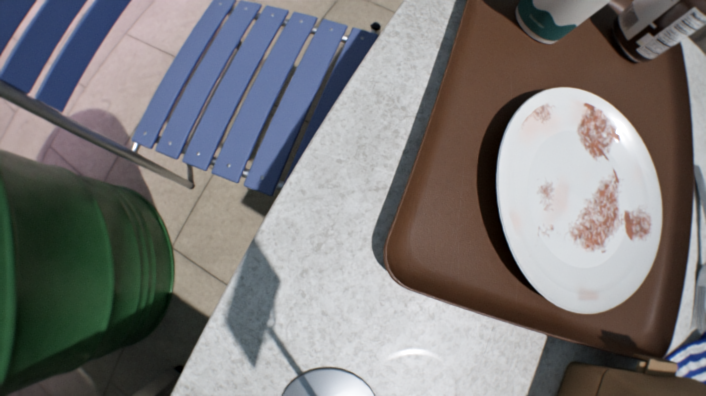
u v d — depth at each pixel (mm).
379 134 227
